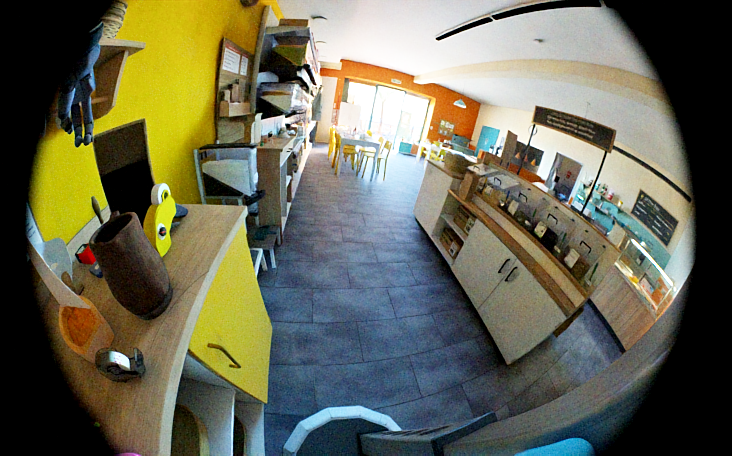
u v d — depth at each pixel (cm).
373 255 189.5
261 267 149.8
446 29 192.5
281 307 123.7
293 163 303.4
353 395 83.2
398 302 145.8
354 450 44.2
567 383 70.8
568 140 308.4
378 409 77.4
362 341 113.9
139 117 39.1
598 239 66.7
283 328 110.8
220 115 108.0
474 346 115.4
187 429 22.2
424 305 146.1
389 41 304.2
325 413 59.0
